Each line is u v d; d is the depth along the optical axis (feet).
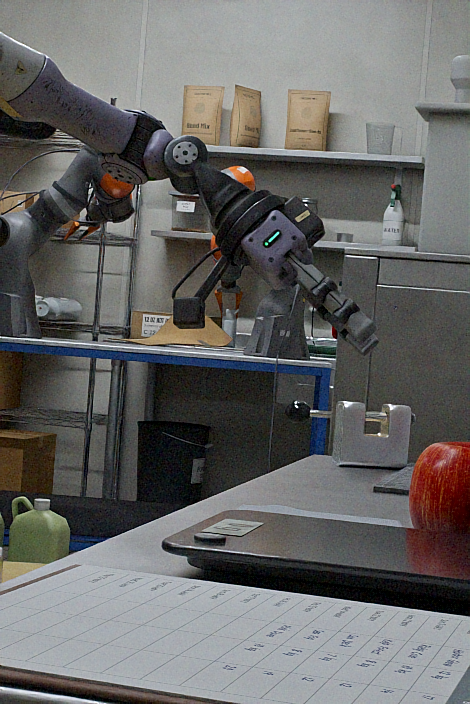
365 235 19.812
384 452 4.778
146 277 20.552
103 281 20.703
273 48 20.093
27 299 16.991
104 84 20.676
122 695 1.733
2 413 19.486
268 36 20.108
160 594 2.320
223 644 2.007
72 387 20.826
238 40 20.209
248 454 20.223
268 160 20.113
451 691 1.847
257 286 20.173
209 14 20.304
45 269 20.909
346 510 3.666
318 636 2.106
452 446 3.192
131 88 20.581
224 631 2.089
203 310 4.016
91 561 2.661
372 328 3.822
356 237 19.841
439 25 19.552
